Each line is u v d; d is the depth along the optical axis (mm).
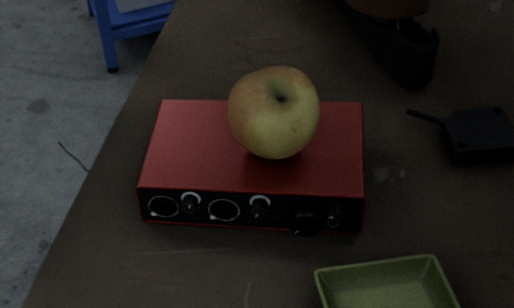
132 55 2181
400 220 555
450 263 520
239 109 523
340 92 674
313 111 519
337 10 770
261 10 795
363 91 670
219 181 553
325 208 537
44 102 2085
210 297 533
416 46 622
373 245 542
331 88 680
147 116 696
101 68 2160
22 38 2356
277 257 549
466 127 588
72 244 594
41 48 2294
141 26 2040
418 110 639
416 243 537
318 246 550
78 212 618
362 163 543
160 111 626
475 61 674
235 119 530
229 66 731
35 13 2457
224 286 538
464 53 684
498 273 507
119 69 2140
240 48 750
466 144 574
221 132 593
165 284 549
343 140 563
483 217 544
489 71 660
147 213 587
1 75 2222
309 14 774
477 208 551
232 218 568
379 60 698
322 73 699
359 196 519
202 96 704
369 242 545
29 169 1886
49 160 1899
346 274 508
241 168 560
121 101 2028
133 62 2154
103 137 1929
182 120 613
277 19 777
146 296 544
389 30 654
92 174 649
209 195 555
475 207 552
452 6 741
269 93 520
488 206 550
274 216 555
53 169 1871
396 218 557
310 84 526
